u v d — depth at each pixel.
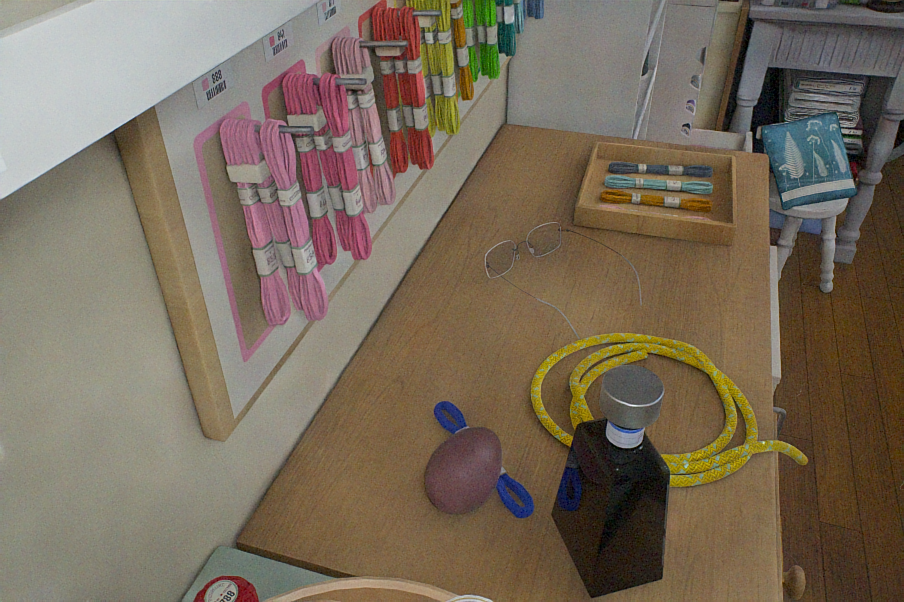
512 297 0.881
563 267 0.929
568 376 0.773
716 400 0.744
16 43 0.141
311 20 0.553
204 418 0.534
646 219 0.974
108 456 0.457
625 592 0.581
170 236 0.441
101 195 0.412
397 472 0.675
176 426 0.519
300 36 0.542
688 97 1.766
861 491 1.728
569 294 0.885
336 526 0.630
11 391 0.378
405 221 0.896
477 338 0.822
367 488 0.661
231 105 0.476
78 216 0.399
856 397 1.966
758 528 0.626
